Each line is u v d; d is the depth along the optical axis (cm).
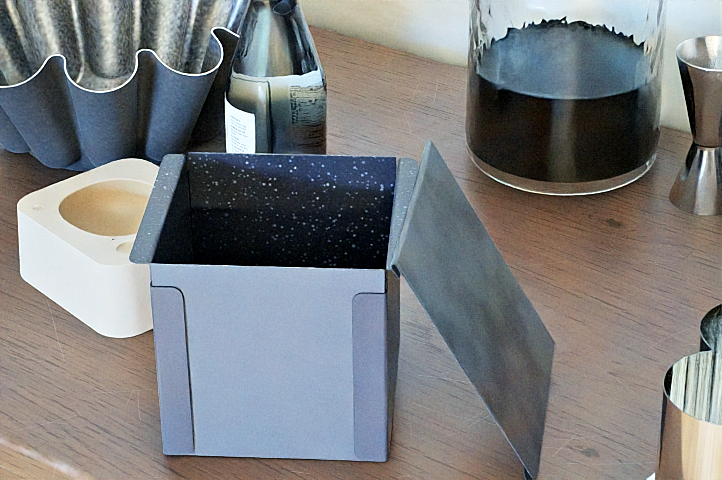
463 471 81.8
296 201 87.5
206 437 82.3
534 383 85.3
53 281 93.6
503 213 101.5
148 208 82.0
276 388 80.7
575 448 83.2
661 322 92.0
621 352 89.7
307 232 88.3
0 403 86.6
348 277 77.6
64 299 93.3
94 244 91.2
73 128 103.1
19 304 94.1
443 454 82.9
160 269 78.0
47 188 96.2
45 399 86.9
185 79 99.0
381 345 79.1
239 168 86.8
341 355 79.6
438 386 87.4
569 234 99.5
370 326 78.6
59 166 104.5
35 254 94.2
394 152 107.8
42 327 92.2
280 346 79.6
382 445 81.7
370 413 80.9
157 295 78.6
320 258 89.0
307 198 87.4
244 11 109.7
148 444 83.8
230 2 113.3
